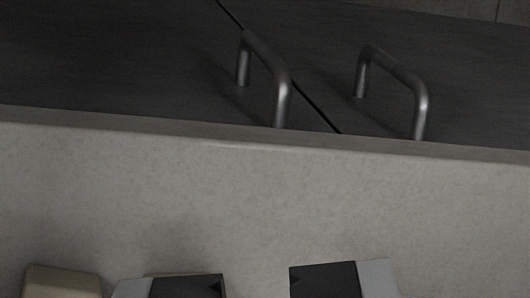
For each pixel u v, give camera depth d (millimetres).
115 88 619
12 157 442
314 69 789
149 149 458
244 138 477
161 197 468
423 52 968
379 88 759
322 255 503
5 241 455
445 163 504
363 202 499
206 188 473
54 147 446
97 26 811
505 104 783
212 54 778
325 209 494
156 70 688
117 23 839
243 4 1080
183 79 675
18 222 453
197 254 484
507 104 785
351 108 676
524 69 973
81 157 451
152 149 459
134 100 598
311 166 484
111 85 625
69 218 460
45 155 446
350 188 494
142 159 459
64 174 451
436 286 529
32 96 568
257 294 501
